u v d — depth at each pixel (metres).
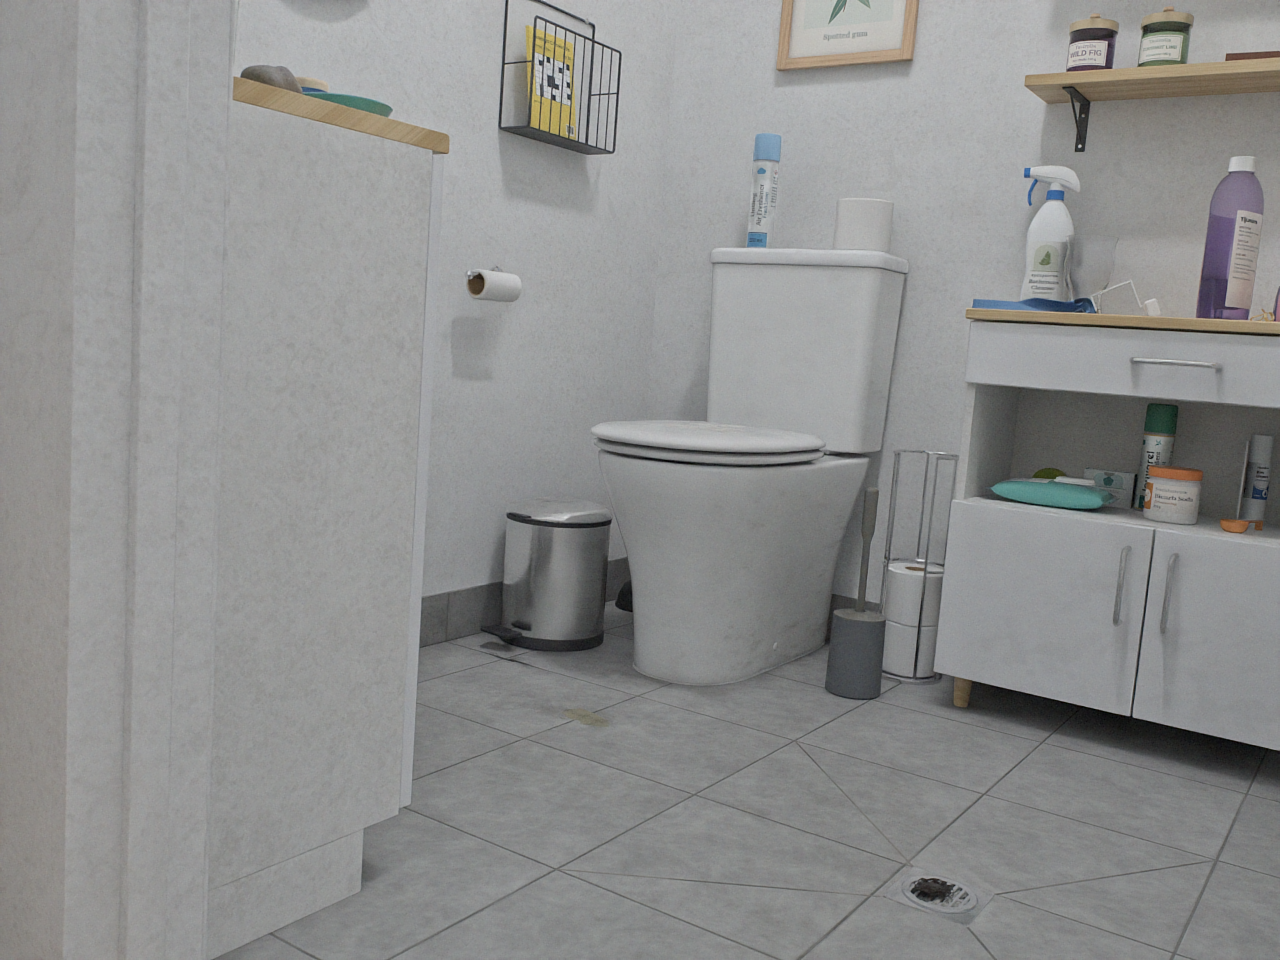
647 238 2.616
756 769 1.662
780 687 2.078
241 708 1.062
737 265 2.345
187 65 0.785
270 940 1.112
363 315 1.123
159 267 0.787
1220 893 1.369
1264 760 1.870
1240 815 1.623
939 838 1.468
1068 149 2.136
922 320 2.313
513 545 2.213
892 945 1.190
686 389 2.639
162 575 0.819
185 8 0.778
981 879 1.359
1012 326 1.915
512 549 2.217
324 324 1.085
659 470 1.914
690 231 2.609
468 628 2.265
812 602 2.297
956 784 1.661
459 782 1.534
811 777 1.647
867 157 2.359
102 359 0.773
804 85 2.430
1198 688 1.784
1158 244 2.058
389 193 1.130
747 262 2.326
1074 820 1.560
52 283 0.767
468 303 2.161
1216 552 1.759
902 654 2.170
